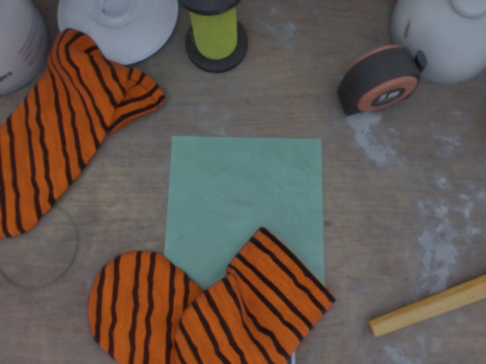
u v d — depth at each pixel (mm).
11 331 409
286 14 494
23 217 426
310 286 407
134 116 447
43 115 449
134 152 453
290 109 465
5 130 449
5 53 420
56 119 450
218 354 373
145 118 462
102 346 398
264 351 378
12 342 407
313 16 493
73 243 430
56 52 442
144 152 453
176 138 456
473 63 447
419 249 428
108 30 466
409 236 431
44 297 417
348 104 439
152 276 412
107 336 399
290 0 498
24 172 437
